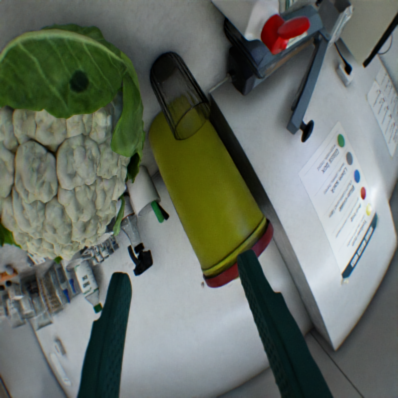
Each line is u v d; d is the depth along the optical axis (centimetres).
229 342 44.2
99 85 9.0
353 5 35.2
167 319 47.6
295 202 34.8
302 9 33.1
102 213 11.4
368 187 32.4
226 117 39.8
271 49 17.8
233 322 45.5
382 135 48.9
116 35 16.9
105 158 10.5
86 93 8.1
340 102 37.5
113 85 10.2
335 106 37.5
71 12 10.5
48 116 6.3
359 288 27.7
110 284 8.4
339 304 28.2
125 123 11.9
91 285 44.8
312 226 33.4
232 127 39.2
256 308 7.4
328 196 33.9
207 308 47.3
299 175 35.7
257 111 39.3
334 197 33.6
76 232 9.1
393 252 26.5
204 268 31.1
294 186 35.5
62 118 7.2
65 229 8.1
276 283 46.4
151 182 45.2
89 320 48.6
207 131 34.2
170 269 50.7
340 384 14.9
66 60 6.9
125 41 18.5
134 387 41.5
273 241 49.0
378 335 14.9
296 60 40.9
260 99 39.8
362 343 18.4
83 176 8.6
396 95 50.4
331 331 27.0
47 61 5.8
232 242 28.0
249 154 37.8
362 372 11.8
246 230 28.6
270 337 5.7
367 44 38.0
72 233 9.1
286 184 35.8
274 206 35.3
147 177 44.8
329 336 26.9
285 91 39.5
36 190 5.9
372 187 32.1
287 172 36.2
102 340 5.3
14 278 25.6
